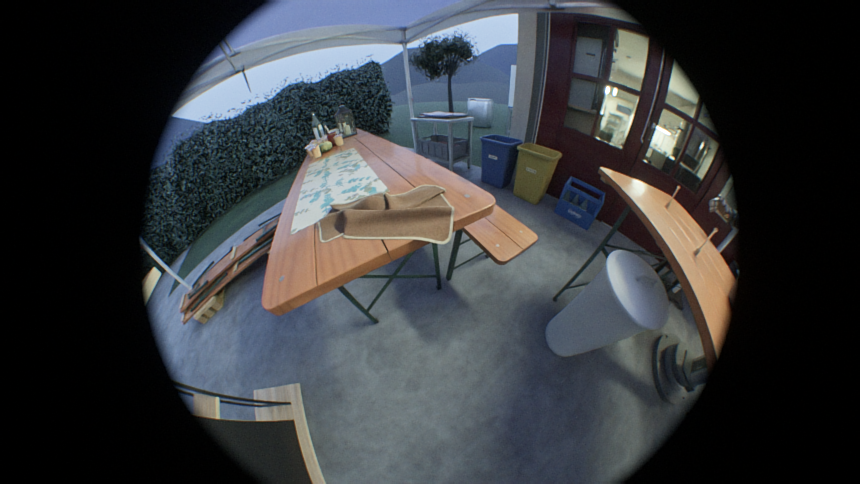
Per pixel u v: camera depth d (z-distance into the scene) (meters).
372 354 0.786
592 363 0.628
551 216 1.507
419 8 0.818
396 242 0.272
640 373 0.477
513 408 0.566
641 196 0.389
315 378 0.660
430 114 1.792
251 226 1.789
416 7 0.799
